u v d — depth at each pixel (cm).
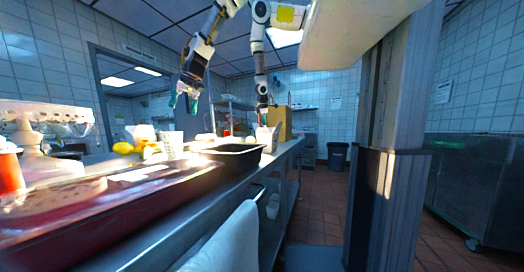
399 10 31.0
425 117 36.5
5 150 18.7
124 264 10.9
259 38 58.5
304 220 131.1
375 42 42.7
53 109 29.9
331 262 67.1
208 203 19.7
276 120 102.4
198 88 41.9
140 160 48.4
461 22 163.9
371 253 46.7
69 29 149.9
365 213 49.7
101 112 174.3
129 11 169.9
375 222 44.7
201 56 44.3
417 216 39.5
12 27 122.2
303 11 53.4
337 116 297.8
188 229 15.9
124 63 301.9
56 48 143.0
